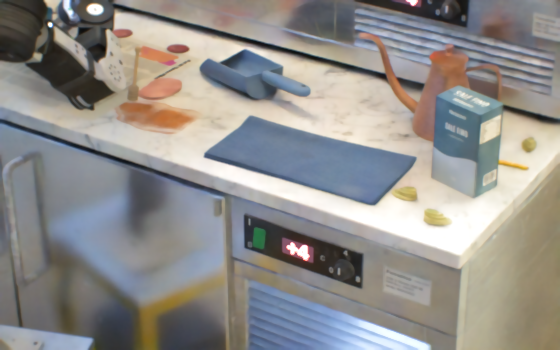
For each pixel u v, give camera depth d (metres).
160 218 2.323
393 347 2.177
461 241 2.014
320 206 2.105
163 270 2.378
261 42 2.649
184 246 2.320
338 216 2.083
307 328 2.276
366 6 2.426
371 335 2.197
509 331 2.311
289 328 2.291
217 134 2.315
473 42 2.345
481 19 2.306
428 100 2.272
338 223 2.089
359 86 2.475
